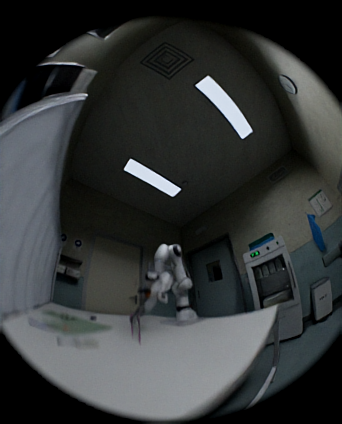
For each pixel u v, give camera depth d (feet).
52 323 0.807
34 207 1.022
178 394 0.178
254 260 4.609
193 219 11.319
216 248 9.008
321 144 2.067
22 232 0.789
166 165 6.973
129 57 1.859
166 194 8.825
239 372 0.285
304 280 3.239
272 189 6.333
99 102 3.509
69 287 4.032
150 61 2.221
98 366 0.367
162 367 0.542
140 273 7.385
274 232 5.586
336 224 2.368
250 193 7.639
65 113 0.715
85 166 6.233
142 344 1.113
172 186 8.105
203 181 8.057
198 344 1.050
